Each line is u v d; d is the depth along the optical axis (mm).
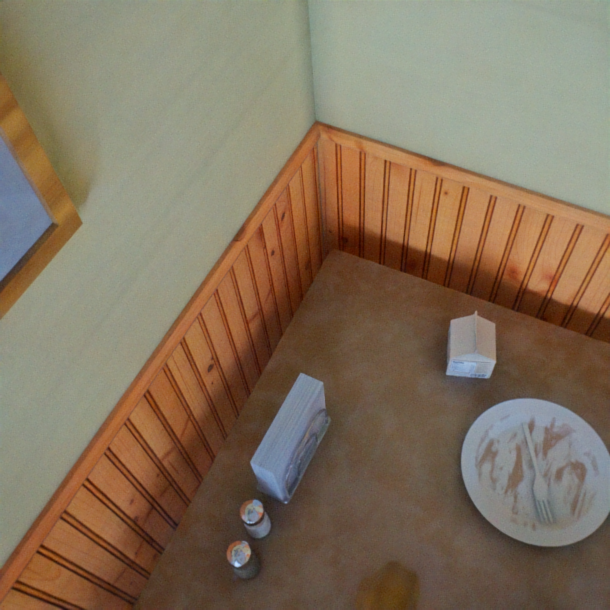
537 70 838
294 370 1108
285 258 1208
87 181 640
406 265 1305
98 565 972
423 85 939
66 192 619
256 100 888
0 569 747
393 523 970
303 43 953
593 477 982
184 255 865
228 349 1120
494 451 1015
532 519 960
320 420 1027
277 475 907
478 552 944
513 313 1145
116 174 676
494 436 1026
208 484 1013
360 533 965
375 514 978
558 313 1201
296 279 1306
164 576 947
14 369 644
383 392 1079
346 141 1082
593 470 987
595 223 971
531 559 935
